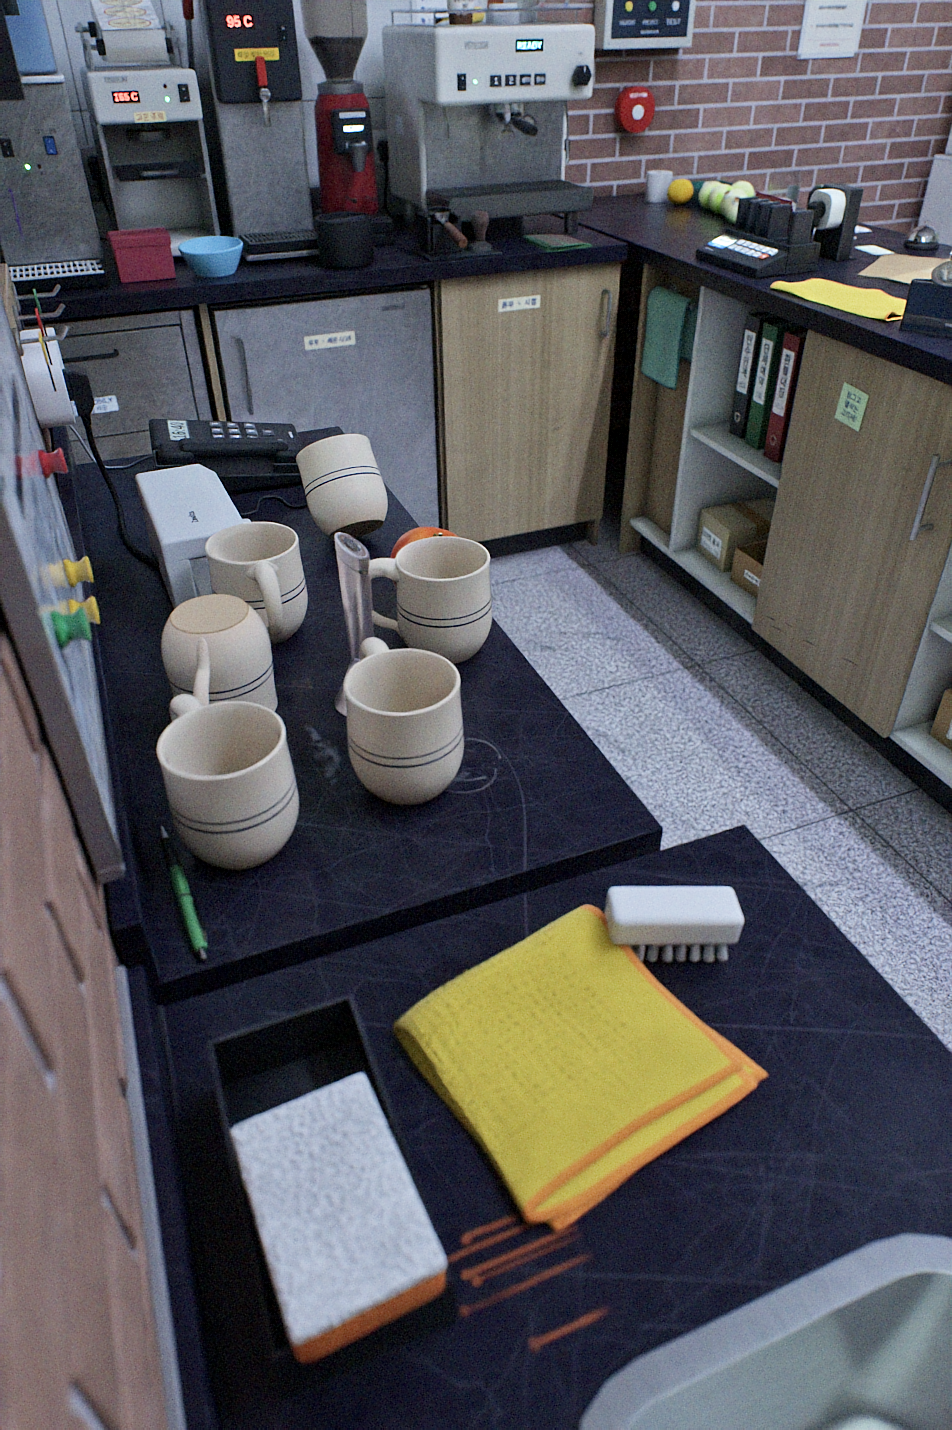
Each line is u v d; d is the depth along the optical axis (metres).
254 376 2.378
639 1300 0.470
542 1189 0.504
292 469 1.255
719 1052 0.569
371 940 0.682
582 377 2.707
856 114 3.298
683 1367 0.444
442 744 0.723
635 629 2.665
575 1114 0.538
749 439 2.446
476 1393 0.439
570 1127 0.531
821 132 3.286
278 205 2.422
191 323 2.289
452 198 2.426
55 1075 0.355
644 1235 0.494
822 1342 0.480
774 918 0.664
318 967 0.634
